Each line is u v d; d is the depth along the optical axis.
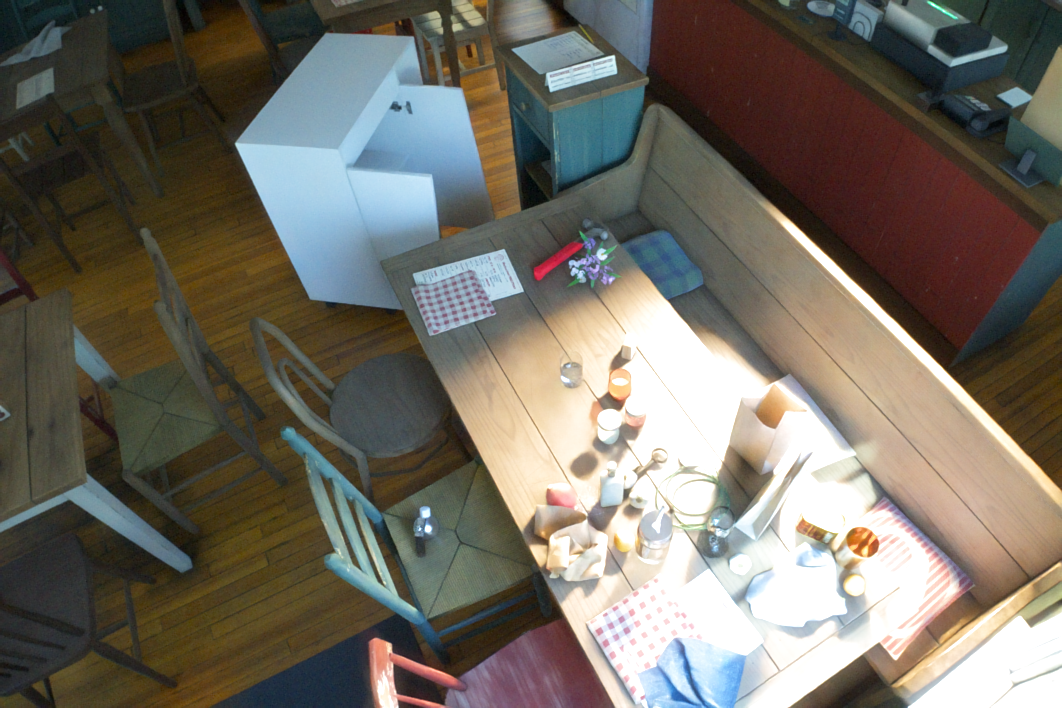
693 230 2.405
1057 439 2.671
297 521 2.329
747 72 3.184
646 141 2.436
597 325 1.940
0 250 1.979
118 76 3.331
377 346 2.797
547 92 2.229
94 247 3.090
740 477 1.671
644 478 1.658
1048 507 1.528
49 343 1.819
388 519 1.880
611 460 1.683
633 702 1.357
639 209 2.668
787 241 2.019
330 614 2.147
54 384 1.736
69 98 2.699
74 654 1.595
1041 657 1.270
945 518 1.816
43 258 3.040
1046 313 3.089
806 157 3.080
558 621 1.738
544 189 2.745
